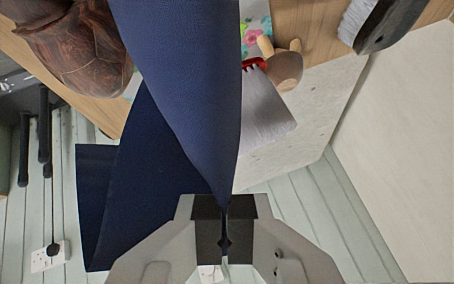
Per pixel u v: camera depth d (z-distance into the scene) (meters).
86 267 0.090
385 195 0.892
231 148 0.102
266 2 0.295
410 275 0.918
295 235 0.072
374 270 0.980
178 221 0.079
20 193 1.312
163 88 0.090
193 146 0.088
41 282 1.114
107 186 0.119
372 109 0.790
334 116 0.782
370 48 0.360
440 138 0.578
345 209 1.086
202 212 0.083
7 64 1.217
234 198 0.091
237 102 0.114
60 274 1.118
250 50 0.352
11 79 1.235
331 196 1.116
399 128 0.700
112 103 0.357
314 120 0.758
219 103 0.098
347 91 0.672
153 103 0.145
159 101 0.093
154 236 0.072
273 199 1.142
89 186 0.116
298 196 1.137
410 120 0.649
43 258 1.123
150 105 0.143
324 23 0.361
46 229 1.213
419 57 0.556
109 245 0.085
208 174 0.088
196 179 0.114
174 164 0.119
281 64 0.328
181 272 0.077
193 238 0.080
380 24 0.306
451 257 0.682
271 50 0.335
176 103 0.089
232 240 0.083
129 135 0.123
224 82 0.102
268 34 0.338
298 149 0.924
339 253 1.019
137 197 0.100
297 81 0.348
